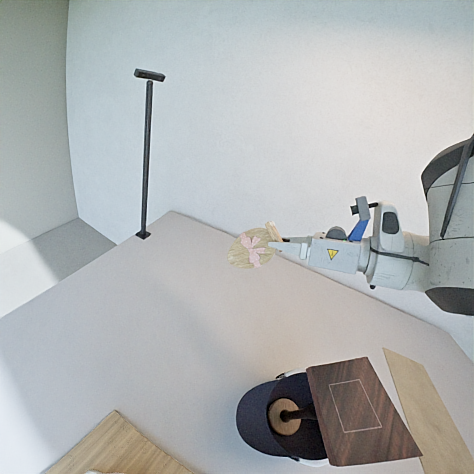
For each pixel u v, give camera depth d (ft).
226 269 2.282
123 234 5.667
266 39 1.477
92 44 3.472
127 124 3.855
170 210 3.989
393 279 0.300
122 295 1.895
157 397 0.958
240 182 2.712
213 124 2.633
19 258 5.096
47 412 0.728
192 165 3.209
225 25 1.701
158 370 1.173
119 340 1.417
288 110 1.780
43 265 4.997
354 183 1.442
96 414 0.797
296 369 0.760
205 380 1.068
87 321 1.562
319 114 1.502
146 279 2.127
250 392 0.753
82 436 0.627
